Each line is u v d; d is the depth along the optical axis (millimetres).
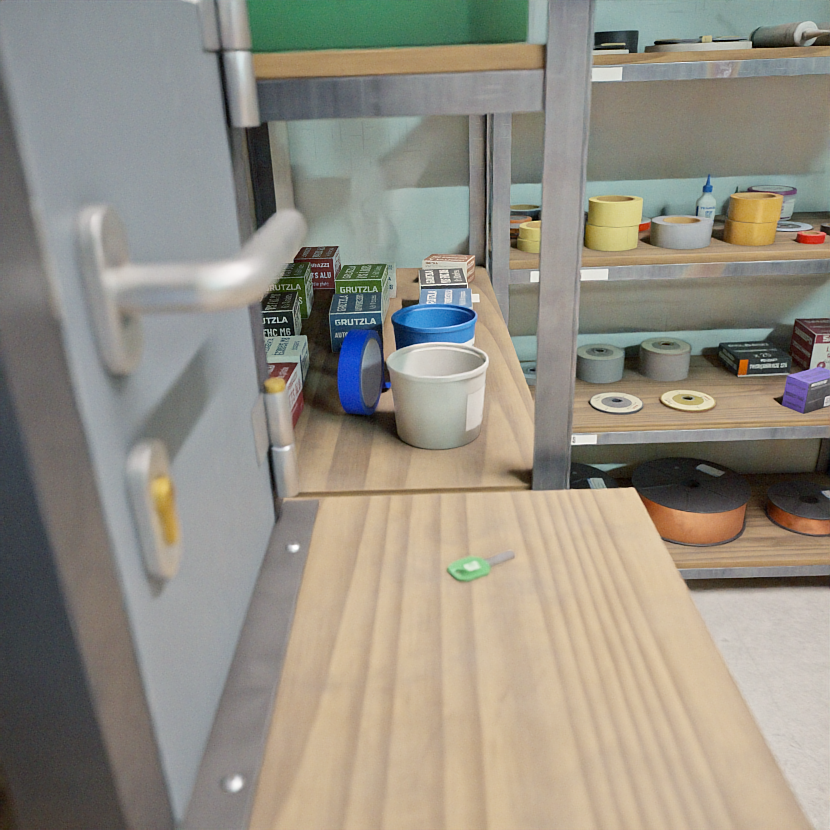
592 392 1921
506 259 1586
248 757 422
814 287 2069
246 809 392
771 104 1883
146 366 350
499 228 1560
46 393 256
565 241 639
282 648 501
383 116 603
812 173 1949
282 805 400
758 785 401
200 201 444
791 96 1876
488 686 472
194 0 443
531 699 461
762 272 1600
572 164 614
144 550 335
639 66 1442
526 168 1945
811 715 1599
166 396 375
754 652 1774
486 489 741
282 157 1821
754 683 1686
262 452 580
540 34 1721
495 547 609
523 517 648
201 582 423
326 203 1981
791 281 2063
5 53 238
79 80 289
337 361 1074
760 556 1911
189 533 405
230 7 478
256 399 576
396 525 643
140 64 354
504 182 1524
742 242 1648
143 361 346
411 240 2020
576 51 580
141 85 354
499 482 745
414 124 1903
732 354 2003
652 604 538
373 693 470
